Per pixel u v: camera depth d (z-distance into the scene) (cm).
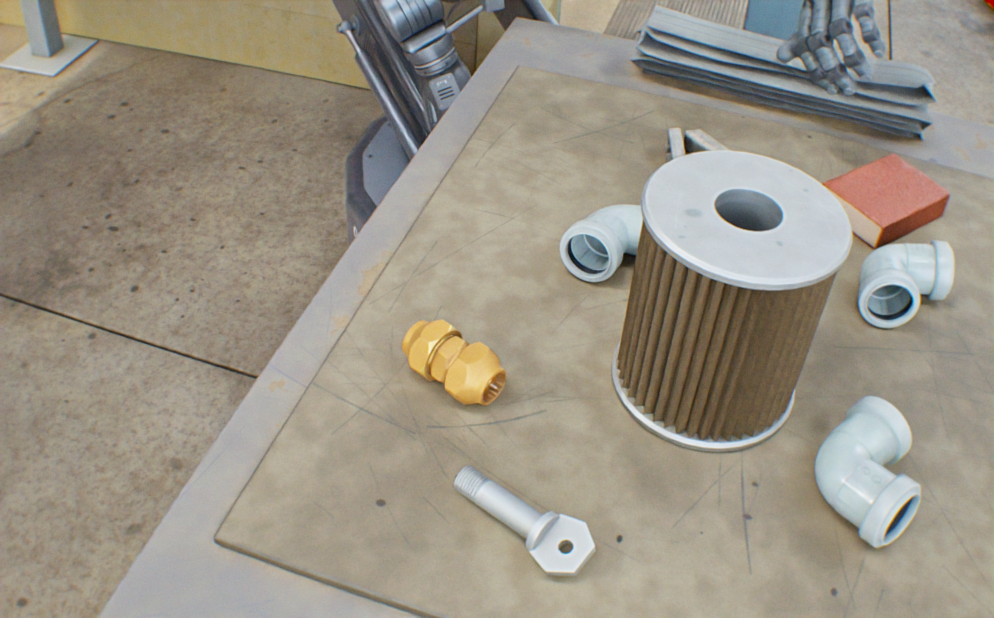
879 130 94.6
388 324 69.7
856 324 72.0
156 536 56.5
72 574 120.9
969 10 267.5
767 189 58.6
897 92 91.1
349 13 150.9
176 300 160.4
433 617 53.2
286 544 55.9
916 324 72.3
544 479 60.3
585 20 241.9
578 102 93.2
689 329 56.7
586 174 84.4
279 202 181.1
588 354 68.5
